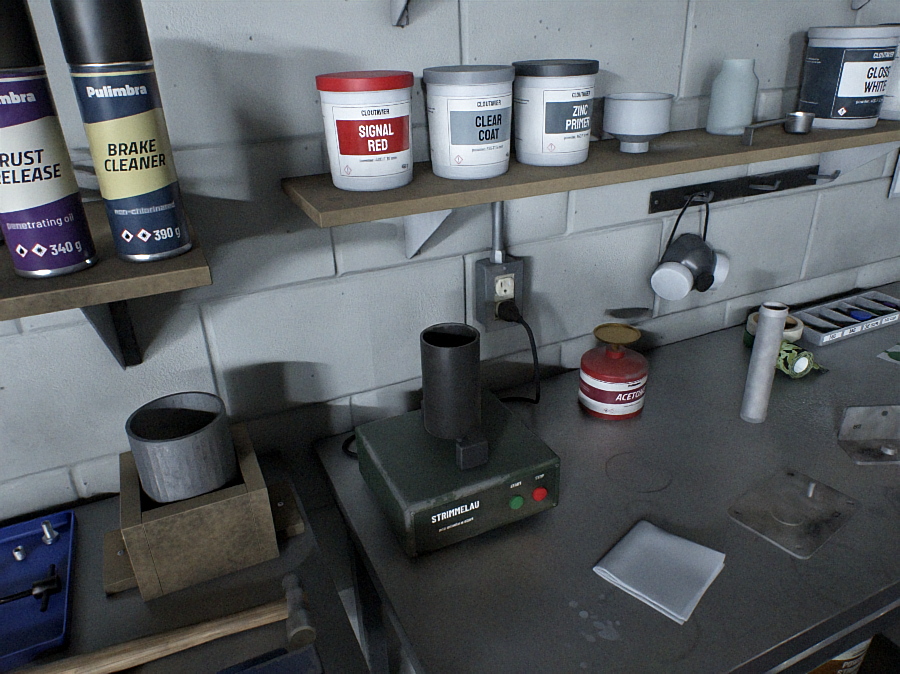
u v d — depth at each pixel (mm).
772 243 1358
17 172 515
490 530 866
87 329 854
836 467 963
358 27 852
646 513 887
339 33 845
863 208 1440
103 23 502
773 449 1007
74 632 739
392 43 878
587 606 751
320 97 866
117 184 552
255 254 909
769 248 1360
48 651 707
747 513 875
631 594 764
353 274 989
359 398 1073
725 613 737
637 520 875
